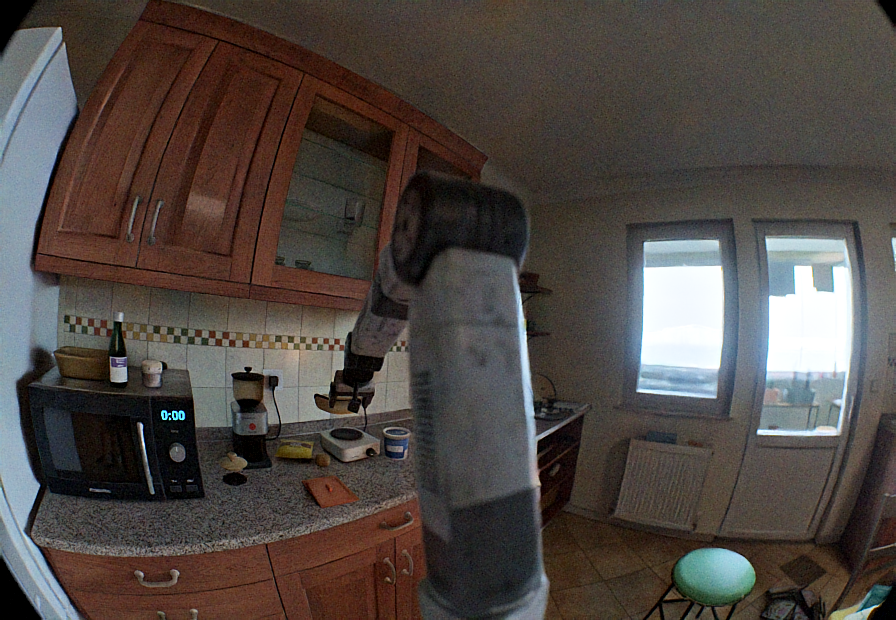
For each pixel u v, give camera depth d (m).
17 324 0.194
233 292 0.711
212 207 0.650
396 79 1.273
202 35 0.500
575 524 1.857
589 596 1.099
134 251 0.493
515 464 0.233
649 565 1.248
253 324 1.021
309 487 0.734
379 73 1.224
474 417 0.228
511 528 0.213
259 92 0.696
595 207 2.204
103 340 0.579
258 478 0.720
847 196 0.852
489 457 0.224
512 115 1.519
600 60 0.997
